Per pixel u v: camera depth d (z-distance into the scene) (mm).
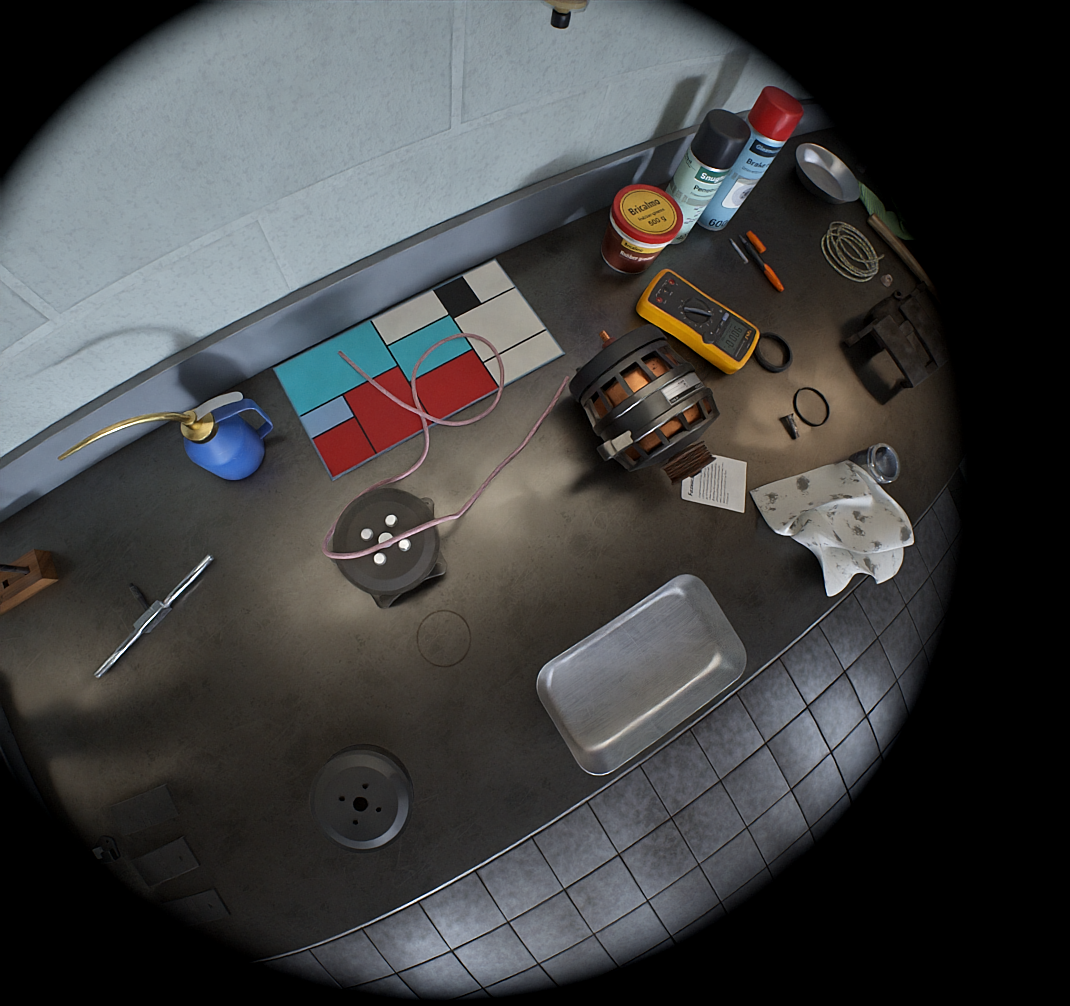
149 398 552
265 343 586
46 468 546
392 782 481
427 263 617
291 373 631
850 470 569
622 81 502
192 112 313
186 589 559
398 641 546
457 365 636
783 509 574
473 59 391
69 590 556
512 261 685
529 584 564
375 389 626
